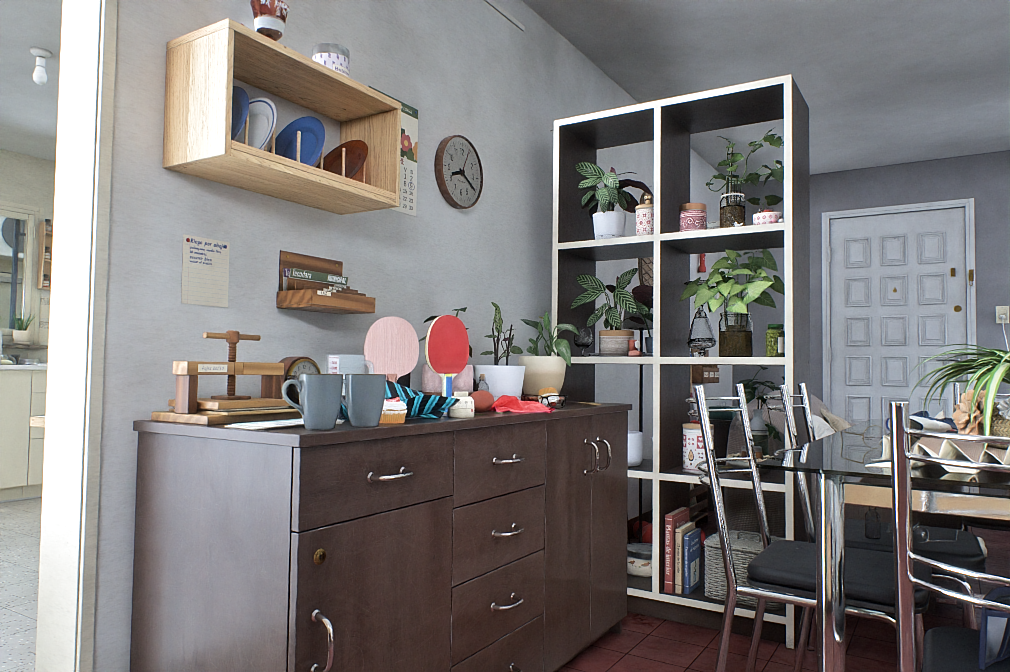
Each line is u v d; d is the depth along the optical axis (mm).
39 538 3725
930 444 1703
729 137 4697
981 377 1702
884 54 3445
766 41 3325
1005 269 4865
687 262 2958
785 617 2388
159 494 1458
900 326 5180
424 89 2418
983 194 4950
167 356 1611
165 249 1610
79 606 1438
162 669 1428
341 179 1775
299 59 1664
